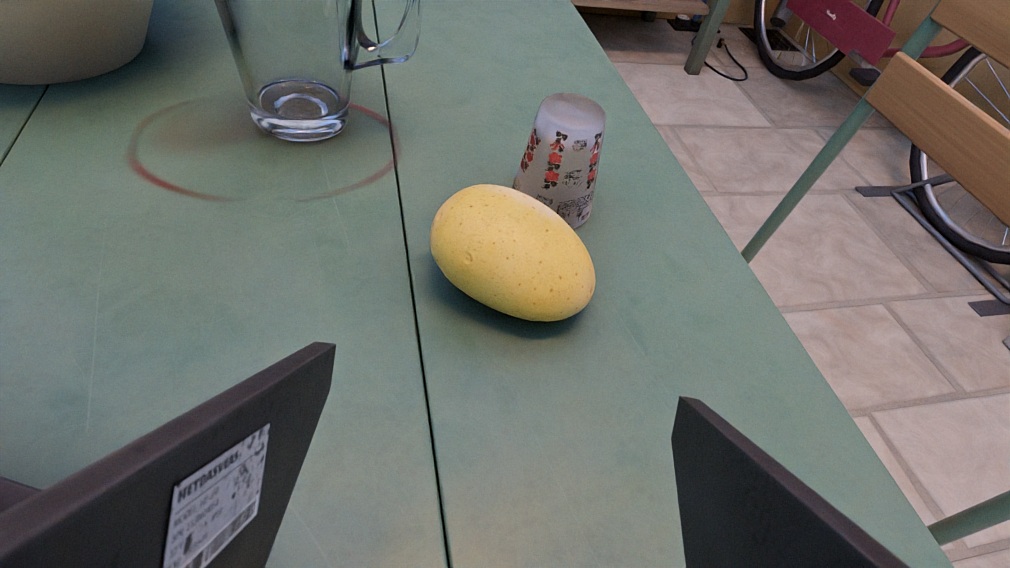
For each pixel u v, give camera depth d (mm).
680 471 113
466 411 214
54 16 273
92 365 202
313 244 259
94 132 288
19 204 248
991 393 1310
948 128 474
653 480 207
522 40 443
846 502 214
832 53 2044
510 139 345
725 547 90
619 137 367
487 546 182
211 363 210
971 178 457
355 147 314
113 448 184
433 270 261
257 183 281
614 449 213
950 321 1456
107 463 53
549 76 409
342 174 297
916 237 1693
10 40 275
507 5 485
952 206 1848
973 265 1642
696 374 244
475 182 311
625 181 335
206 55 354
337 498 185
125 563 53
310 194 282
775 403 240
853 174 1888
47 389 194
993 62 1848
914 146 1760
